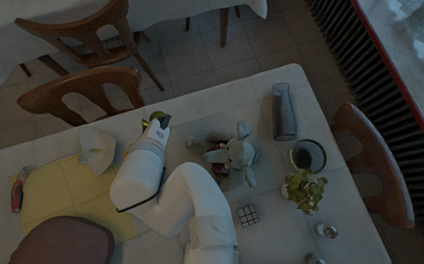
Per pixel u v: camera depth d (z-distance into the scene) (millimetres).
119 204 390
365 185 1601
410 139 1500
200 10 1299
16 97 1776
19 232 839
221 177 838
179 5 1229
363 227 834
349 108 866
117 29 1137
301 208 680
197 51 1858
